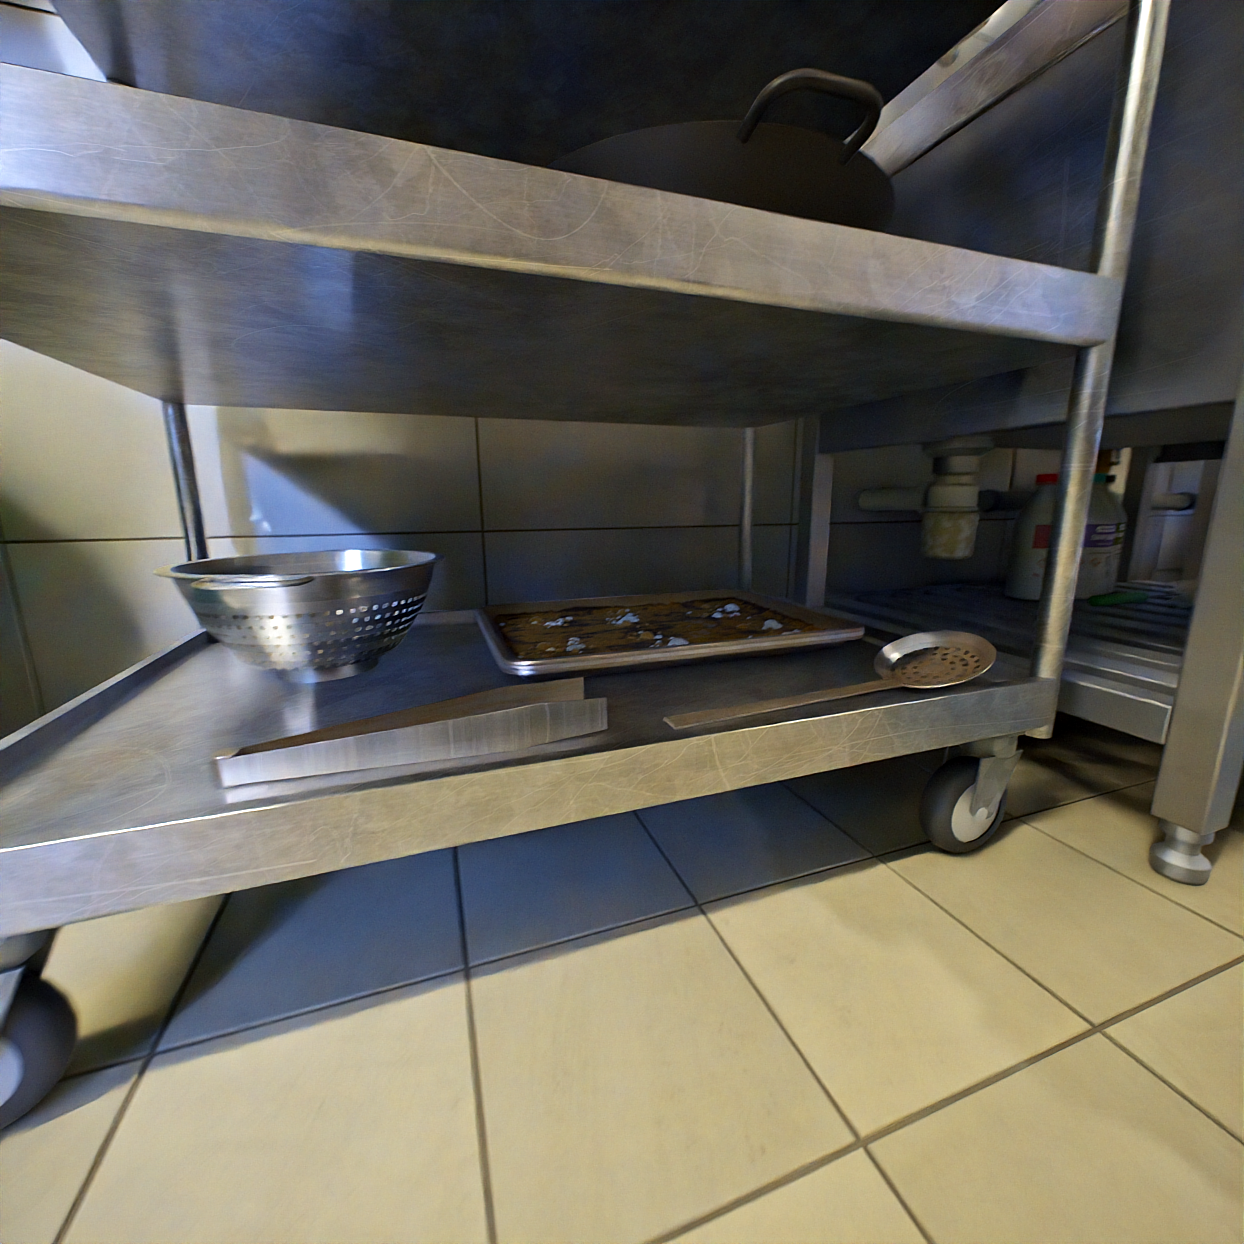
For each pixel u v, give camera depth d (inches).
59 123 8.96
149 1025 15.08
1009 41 23.62
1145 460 48.97
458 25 21.35
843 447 34.78
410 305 13.81
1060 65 22.01
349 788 12.69
